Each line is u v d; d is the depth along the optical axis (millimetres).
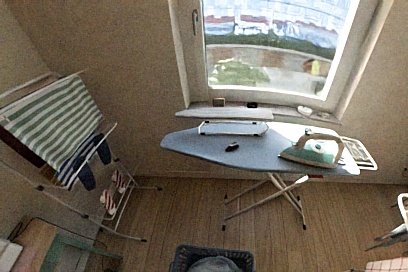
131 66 647
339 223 1313
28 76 364
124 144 1189
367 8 403
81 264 828
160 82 772
